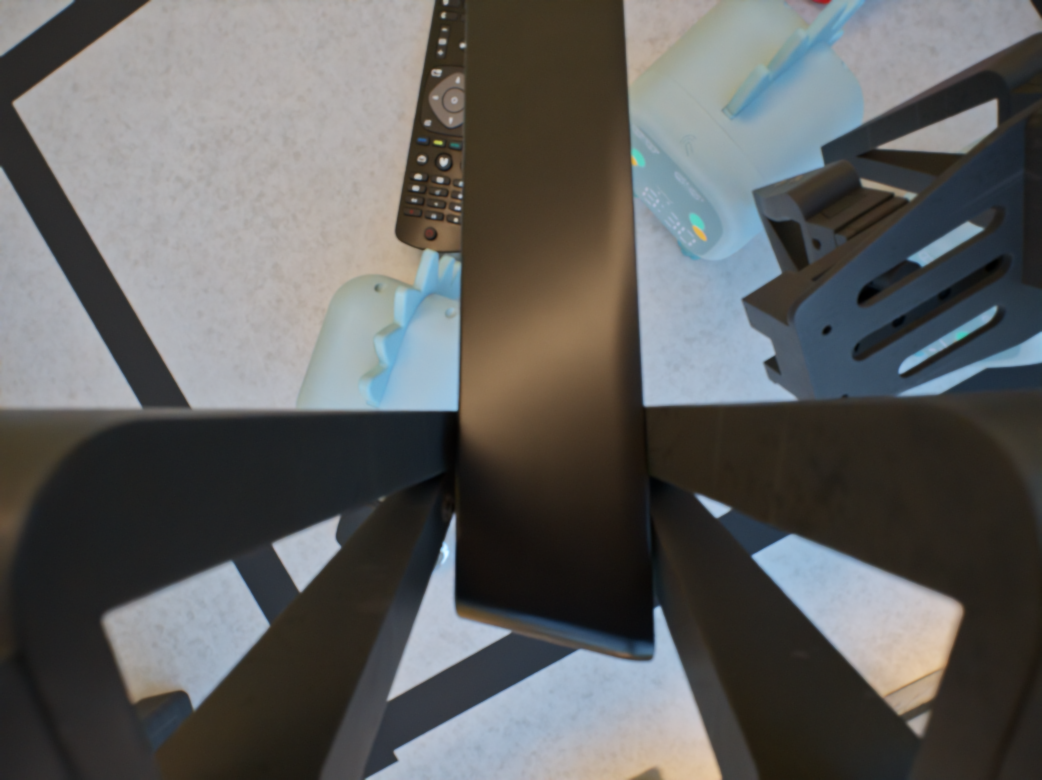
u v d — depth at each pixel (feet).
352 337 0.815
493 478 0.243
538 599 0.229
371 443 0.178
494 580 0.234
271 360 1.177
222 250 1.178
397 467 0.202
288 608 0.199
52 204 1.211
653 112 0.769
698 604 0.195
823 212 0.512
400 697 1.178
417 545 0.228
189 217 1.182
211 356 1.190
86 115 1.196
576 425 0.240
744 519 1.094
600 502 0.231
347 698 0.168
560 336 0.250
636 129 0.814
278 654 0.183
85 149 1.199
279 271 1.168
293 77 1.148
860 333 0.438
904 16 1.031
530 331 0.254
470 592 0.236
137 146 1.188
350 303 0.818
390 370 0.805
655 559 0.234
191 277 1.187
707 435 0.169
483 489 0.243
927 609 1.068
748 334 1.080
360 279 0.844
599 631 0.222
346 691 0.170
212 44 1.163
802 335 0.425
